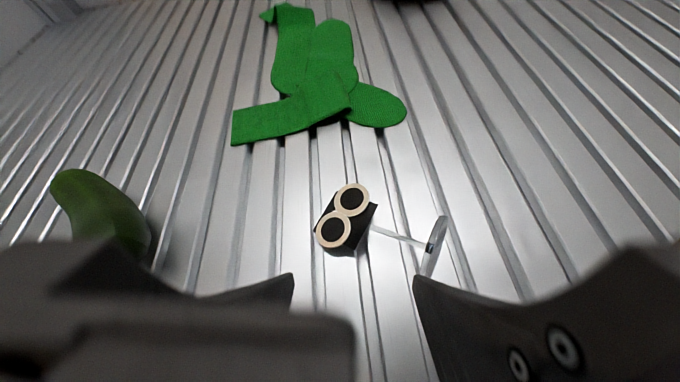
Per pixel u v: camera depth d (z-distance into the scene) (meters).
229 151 0.263
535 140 0.229
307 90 0.271
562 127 0.220
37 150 0.314
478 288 0.165
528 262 0.168
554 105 0.242
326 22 0.369
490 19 0.322
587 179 0.192
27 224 0.255
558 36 0.284
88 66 0.416
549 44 0.279
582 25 0.289
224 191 0.236
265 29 0.400
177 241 0.216
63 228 0.241
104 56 0.426
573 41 0.282
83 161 0.290
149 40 0.432
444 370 0.097
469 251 0.177
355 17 0.373
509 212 0.188
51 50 0.478
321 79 0.273
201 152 0.268
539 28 0.297
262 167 0.245
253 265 0.195
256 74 0.330
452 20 0.331
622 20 0.287
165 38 0.427
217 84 0.330
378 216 0.201
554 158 0.210
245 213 0.222
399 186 0.213
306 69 0.306
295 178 0.232
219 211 0.225
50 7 0.530
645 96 0.224
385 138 0.244
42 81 0.414
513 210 0.188
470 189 0.202
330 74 0.272
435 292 0.104
